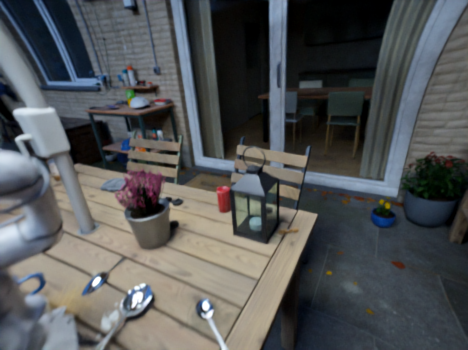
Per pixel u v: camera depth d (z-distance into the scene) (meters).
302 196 2.589
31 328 0.471
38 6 3.762
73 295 0.737
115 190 1.316
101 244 0.933
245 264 0.791
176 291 0.717
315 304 1.479
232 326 0.616
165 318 0.646
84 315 0.678
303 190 2.701
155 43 2.971
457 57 1.864
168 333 0.611
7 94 4.959
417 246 1.856
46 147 0.834
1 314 0.450
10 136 5.733
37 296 0.656
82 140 3.717
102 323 0.650
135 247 0.903
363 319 1.389
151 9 2.822
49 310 0.644
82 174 1.564
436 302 1.489
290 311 1.147
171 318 0.659
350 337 1.310
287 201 2.520
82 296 0.732
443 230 2.005
